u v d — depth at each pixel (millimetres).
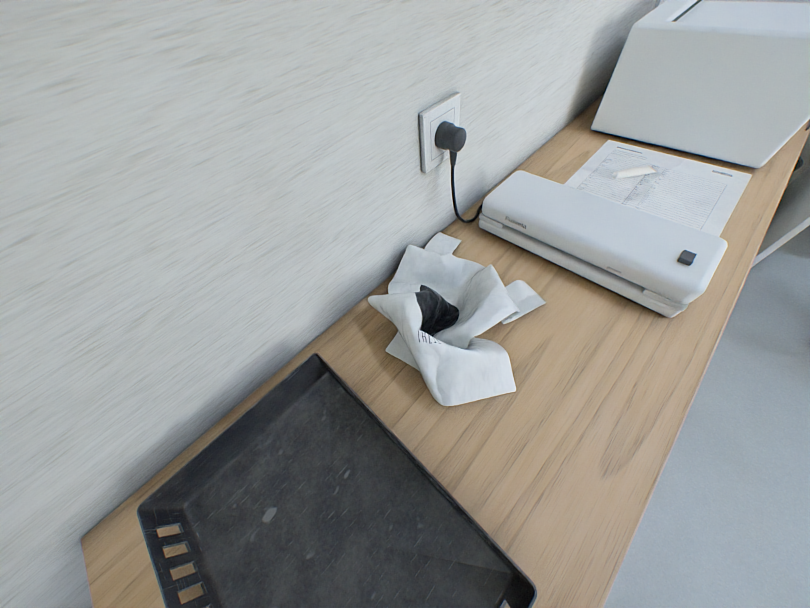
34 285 208
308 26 244
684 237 418
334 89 288
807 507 856
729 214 536
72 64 170
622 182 623
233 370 391
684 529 858
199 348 334
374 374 432
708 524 859
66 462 293
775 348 1128
